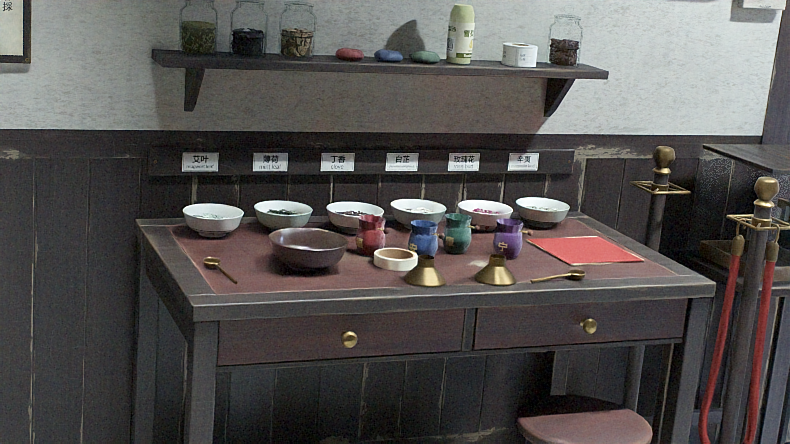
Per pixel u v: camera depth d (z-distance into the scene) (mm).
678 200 3476
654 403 3633
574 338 2710
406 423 3345
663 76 3351
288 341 2462
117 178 2887
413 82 3092
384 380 3286
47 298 2901
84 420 3014
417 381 3323
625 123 3346
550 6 3174
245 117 2958
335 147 3062
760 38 3432
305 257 2558
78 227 2884
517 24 3153
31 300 2889
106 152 2861
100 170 2868
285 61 2823
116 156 2872
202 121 2923
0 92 2742
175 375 3067
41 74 2763
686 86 3386
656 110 3371
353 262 2710
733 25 3389
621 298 2705
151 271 2824
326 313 2456
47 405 2969
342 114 3046
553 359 3378
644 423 2775
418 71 2946
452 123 3160
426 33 3070
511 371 3424
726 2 3361
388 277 2625
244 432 3177
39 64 2756
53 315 2917
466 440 3429
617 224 3424
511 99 3203
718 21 3368
